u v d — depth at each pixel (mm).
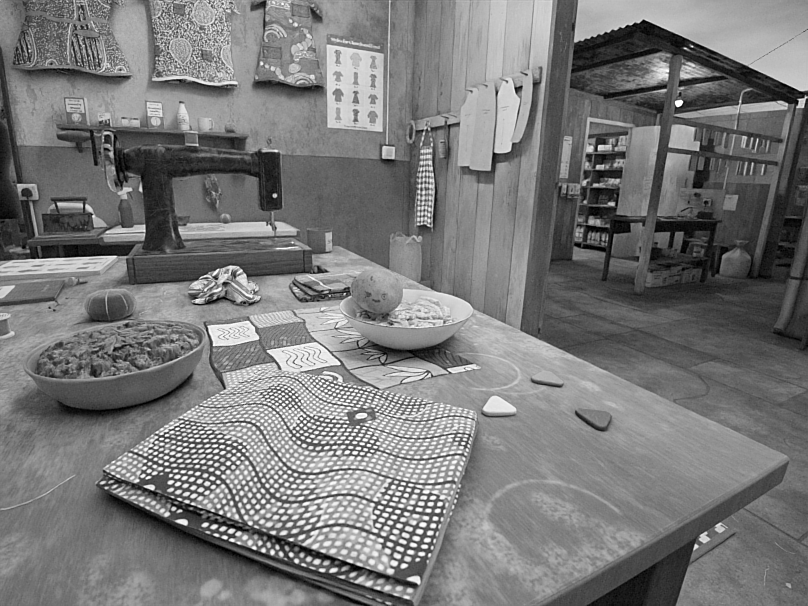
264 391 431
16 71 2153
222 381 497
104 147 873
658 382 2464
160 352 444
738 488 340
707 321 3645
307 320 723
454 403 466
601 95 5989
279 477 310
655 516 309
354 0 2816
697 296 4514
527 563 268
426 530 268
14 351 559
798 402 2247
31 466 339
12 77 2152
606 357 2814
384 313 598
